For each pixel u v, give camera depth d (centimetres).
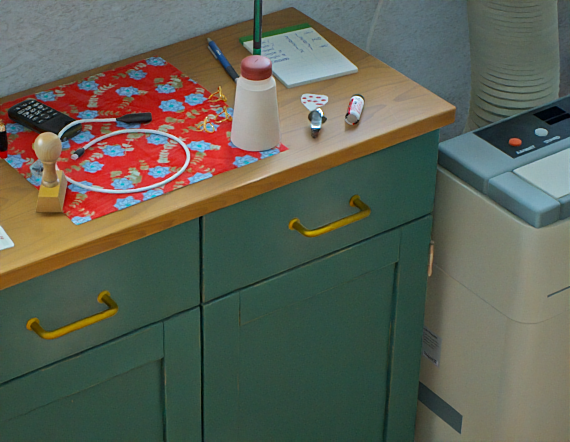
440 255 240.0
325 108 218.3
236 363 220.4
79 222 197.0
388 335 236.5
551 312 230.6
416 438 261.4
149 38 232.5
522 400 237.9
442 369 249.1
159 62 229.0
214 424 223.8
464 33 267.2
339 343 231.4
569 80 287.4
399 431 247.6
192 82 224.2
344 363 234.1
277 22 238.4
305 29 235.3
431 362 250.9
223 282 211.6
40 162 204.4
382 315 233.6
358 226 220.6
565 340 235.8
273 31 234.8
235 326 216.8
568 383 241.5
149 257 202.4
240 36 235.1
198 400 219.7
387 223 223.5
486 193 227.5
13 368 198.8
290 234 214.1
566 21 279.5
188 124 215.3
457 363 245.2
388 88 222.4
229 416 224.7
